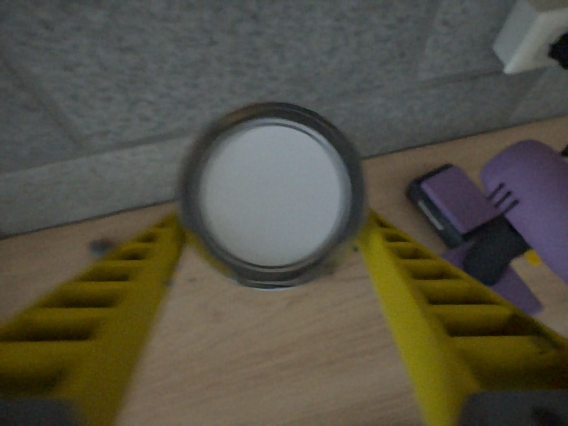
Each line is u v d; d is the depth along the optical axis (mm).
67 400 64
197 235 131
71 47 305
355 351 417
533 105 543
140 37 312
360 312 439
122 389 86
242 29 327
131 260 108
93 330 87
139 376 415
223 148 136
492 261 339
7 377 77
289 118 131
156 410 397
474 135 566
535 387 84
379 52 387
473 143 558
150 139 422
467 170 534
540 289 442
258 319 440
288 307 446
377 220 140
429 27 375
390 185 527
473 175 529
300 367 411
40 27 286
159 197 526
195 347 428
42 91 337
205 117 410
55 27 289
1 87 322
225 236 135
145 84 354
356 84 421
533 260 300
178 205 132
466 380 69
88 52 313
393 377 402
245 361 417
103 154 425
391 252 115
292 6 319
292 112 131
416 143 558
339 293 451
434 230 484
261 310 446
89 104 359
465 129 556
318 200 134
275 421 386
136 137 412
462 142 560
